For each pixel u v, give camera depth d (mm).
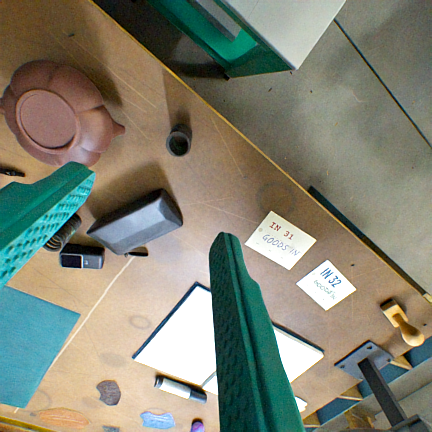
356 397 937
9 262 65
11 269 70
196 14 788
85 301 453
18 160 337
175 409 627
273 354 77
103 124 269
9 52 284
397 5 992
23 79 240
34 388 552
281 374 72
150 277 438
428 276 1660
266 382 66
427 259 1593
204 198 378
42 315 460
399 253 1557
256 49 478
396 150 1258
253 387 64
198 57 1028
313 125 1178
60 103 247
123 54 291
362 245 437
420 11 1005
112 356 524
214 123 331
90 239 397
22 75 240
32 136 259
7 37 278
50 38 280
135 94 310
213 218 394
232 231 407
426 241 1528
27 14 270
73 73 250
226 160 355
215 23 759
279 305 489
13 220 67
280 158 1239
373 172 1304
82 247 394
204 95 1093
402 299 503
